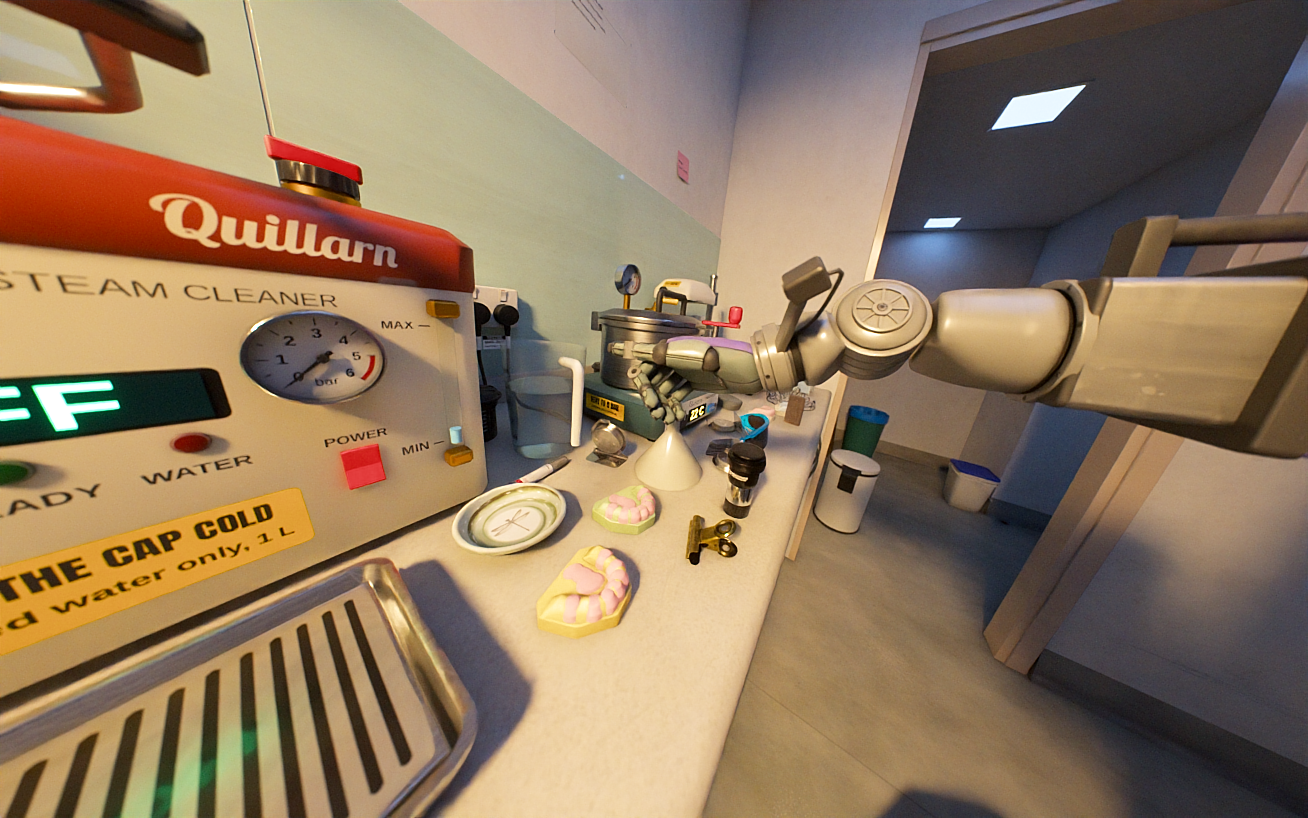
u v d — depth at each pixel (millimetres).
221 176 134
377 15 332
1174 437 688
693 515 317
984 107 1078
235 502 156
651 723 145
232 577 161
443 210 438
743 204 1203
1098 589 814
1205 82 846
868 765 695
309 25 295
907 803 637
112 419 121
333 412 183
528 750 130
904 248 2441
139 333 122
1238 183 623
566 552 248
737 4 972
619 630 190
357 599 167
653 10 681
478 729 135
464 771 121
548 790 119
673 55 775
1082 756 738
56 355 109
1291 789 669
